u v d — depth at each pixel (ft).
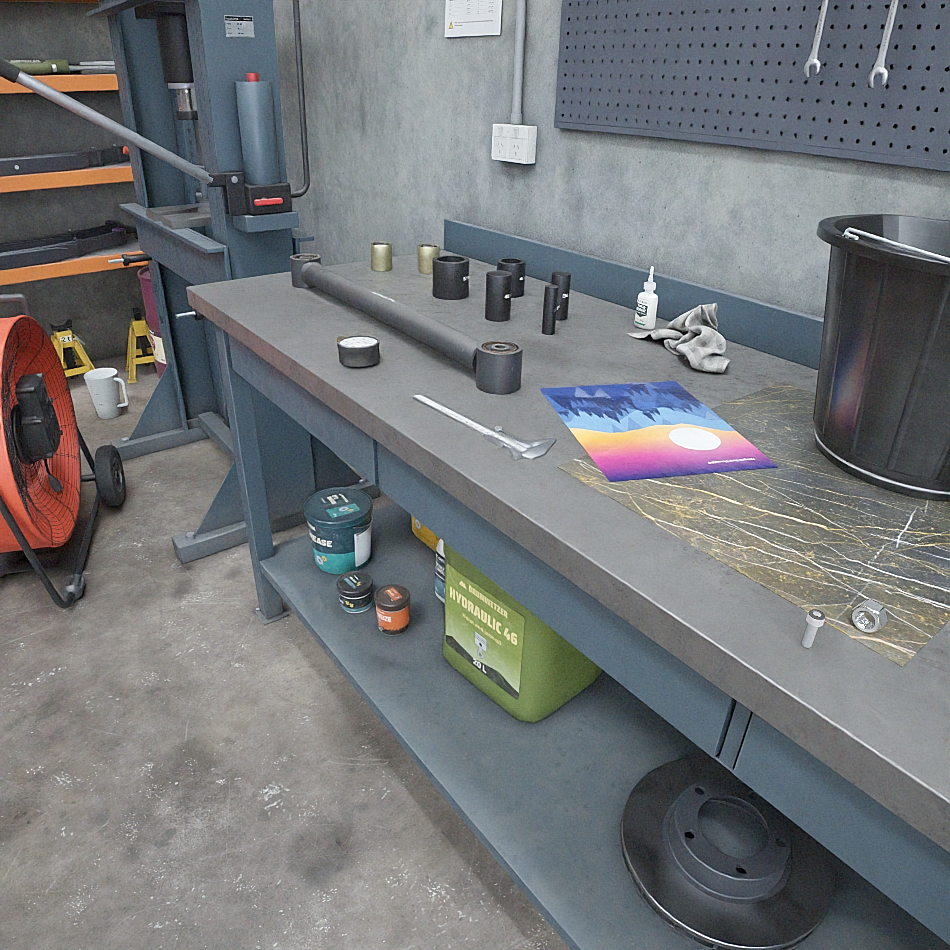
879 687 1.727
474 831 3.898
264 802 4.674
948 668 1.785
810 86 3.343
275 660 5.847
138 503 7.934
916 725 1.619
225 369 5.136
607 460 2.750
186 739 5.106
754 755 2.053
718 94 3.741
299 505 7.454
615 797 4.034
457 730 4.445
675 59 3.881
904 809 1.528
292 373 3.738
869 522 2.396
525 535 2.430
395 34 5.953
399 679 4.817
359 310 4.467
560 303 4.313
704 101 3.820
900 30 2.955
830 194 3.488
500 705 4.590
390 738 5.178
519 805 3.980
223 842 4.405
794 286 3.788
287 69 7.671
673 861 3.587
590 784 4.110
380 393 3.297
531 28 4.735
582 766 4.221
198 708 5.368
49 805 4.570
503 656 4.383
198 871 4.227
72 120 10.295
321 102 7.278
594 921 3.404
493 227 5.659
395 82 6.151
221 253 5.941
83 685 5.524
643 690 2.383
